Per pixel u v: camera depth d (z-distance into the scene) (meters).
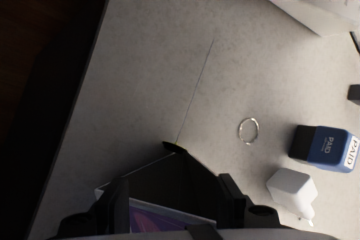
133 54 0.291
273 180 0.388
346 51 0.465
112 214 0.120
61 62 0.442
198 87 0.331
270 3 0.380
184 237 0.079
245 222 0.105
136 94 0.294
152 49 0.301
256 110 0.378
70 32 0.456
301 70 0.417
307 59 0.422
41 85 0.570
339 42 0.455
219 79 0.346
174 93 0.316
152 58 0.301
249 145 0.375
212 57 0.339
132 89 0.292
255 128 0.378
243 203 0.121
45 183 0.257
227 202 0.123
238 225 0.115
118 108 0.286
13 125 0.829
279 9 0.389
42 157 0.335
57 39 0.577
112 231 0.121
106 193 0.131
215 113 0.345
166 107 0.312
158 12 0.302
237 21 0.355
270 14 0.381
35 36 1.017
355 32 0.473
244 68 0.364
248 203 0.137
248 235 0.081
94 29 0.279
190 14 0.321
